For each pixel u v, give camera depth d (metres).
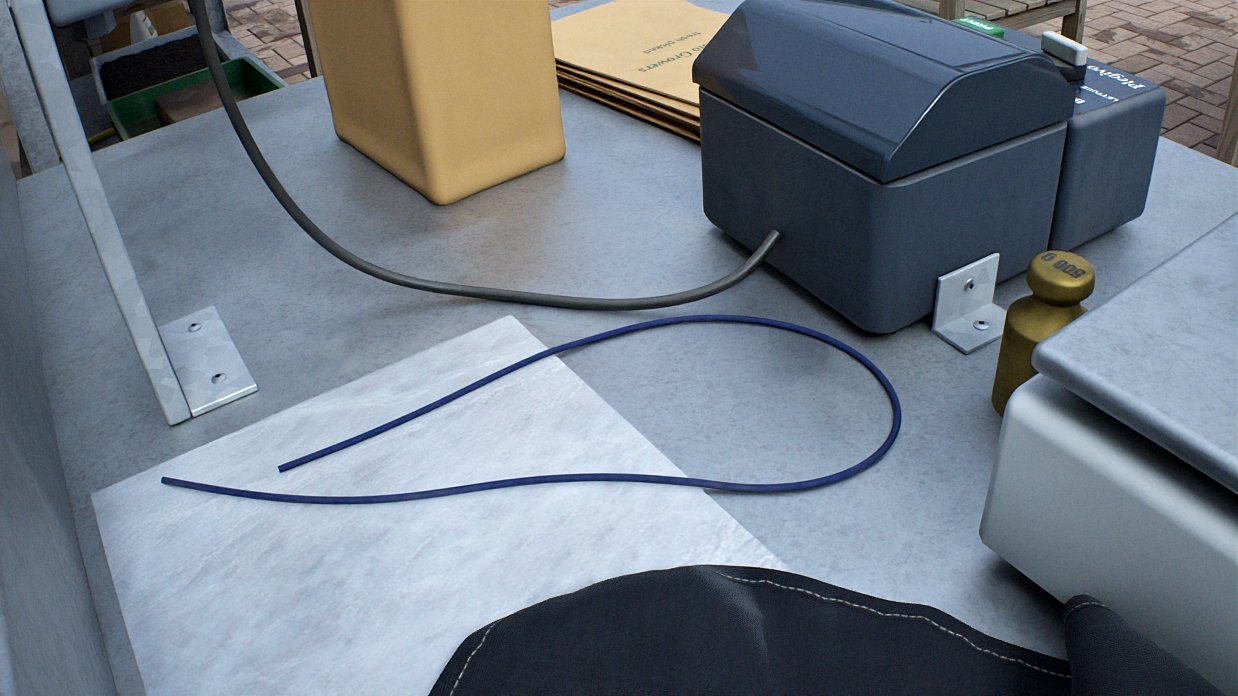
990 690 0.291
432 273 0.529
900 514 0.361
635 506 0.374
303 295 0.521
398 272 0.533
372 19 0.558
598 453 0.400
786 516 0.365
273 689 0.312
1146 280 0.304
